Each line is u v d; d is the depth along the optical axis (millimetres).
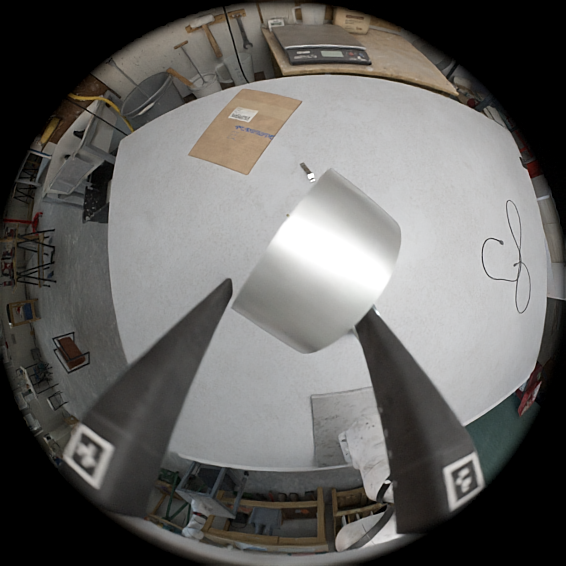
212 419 507
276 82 397
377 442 345
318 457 468
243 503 1242
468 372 410
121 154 470
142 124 637
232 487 1169
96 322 1492
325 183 76
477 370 404
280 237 72
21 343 1509
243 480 1315
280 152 422
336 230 73
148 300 493
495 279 373
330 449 461
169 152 451
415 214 400
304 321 85
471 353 405
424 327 420
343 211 74
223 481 1130
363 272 75
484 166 339
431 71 296
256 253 450
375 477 253
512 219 339
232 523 1159
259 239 446
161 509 1149
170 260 475
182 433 532
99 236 1402
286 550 640
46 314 1720
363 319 84
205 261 464
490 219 361
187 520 1030
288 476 1411
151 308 494
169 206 463
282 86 397
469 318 400
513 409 659
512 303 367
